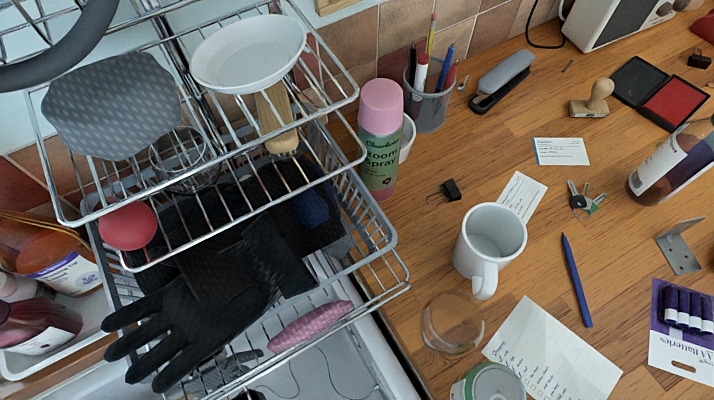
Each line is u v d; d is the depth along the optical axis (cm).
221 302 44.0
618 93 75.7
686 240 62.8
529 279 60.4
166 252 45.6
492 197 66.7
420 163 69.8
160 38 43.5
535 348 56.0
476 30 74.6
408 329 57.5
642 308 58.2
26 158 49.1
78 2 21.5
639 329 57.0
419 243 63.2
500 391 43.4
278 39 42.1
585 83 77.3
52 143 49.3
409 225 64.6
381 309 60.7
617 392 53.4
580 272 60.8
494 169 69.1
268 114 45.3
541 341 56.4
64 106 33.8
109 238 38.5
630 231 63.6
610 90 67.5
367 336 61.3
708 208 65.2
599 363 55.0
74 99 33.8
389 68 70.3
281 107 45.7
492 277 51.6
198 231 48.2
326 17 56.3
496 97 75.1
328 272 65.9
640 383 53.9
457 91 76.9
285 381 77.7
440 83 68.7
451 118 74.1
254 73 40.5
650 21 80.7
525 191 67.0
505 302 58.9
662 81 76.7
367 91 49.0
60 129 33.6
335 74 64.8
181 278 45.2
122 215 38.4
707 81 77.0
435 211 65.7
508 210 55.0
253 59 41.4
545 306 58.6
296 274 45.7
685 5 78.7
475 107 74.1
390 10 60.2
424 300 59.3
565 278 60.4
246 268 45.6
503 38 80.8
